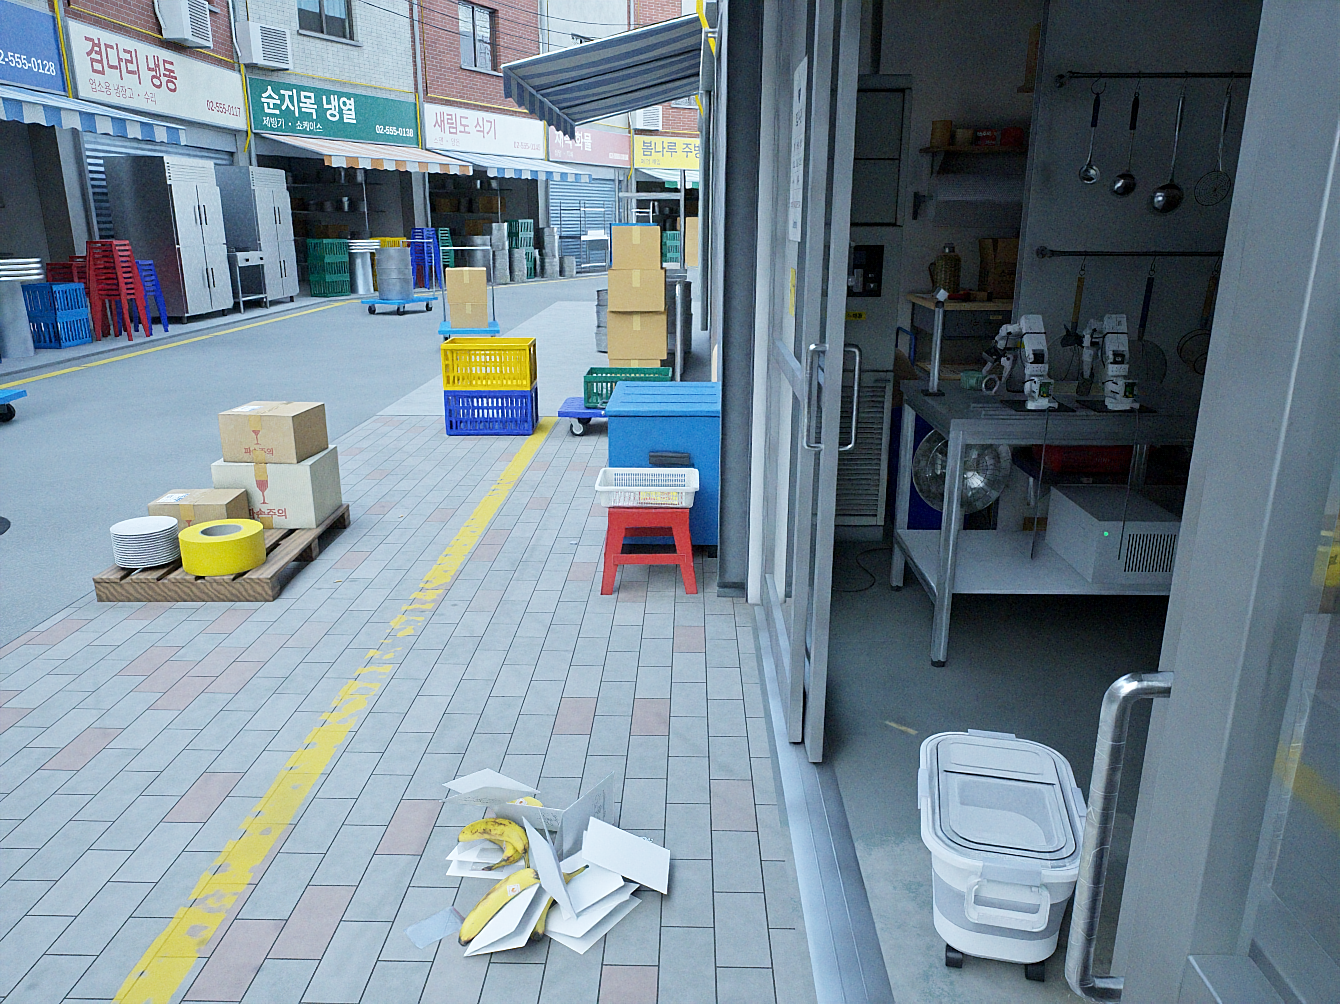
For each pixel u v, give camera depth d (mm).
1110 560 2872
